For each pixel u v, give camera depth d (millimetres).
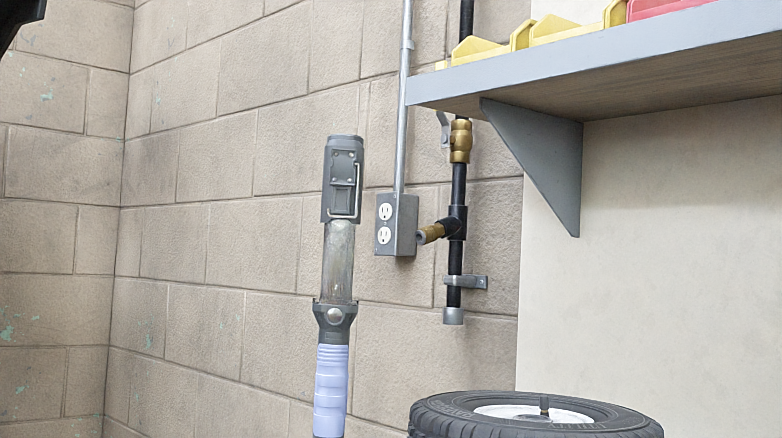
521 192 1124
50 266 2217
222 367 1772
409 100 952
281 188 1638
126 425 2176
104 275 2314
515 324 1113
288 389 1554
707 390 863
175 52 2122
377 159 1392
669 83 802
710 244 874
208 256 1871
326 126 1527
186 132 2026
